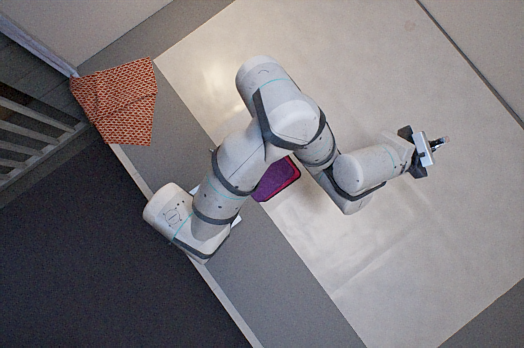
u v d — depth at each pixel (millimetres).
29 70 1234
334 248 1169
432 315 1144
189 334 1878
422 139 809
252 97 562
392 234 1173
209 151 1208
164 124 1219
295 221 1179
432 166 1199
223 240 792
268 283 1158
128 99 1217
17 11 922
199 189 687
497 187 1190
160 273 1914
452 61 1240
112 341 1875
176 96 1230
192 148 1209
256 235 1176
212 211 674
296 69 1233
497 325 1141
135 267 1918
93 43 1196
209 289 1904
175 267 1917
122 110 1224
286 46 1246
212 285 1161
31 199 1961
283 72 578
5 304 1898
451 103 1223
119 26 1206
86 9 1055
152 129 1217
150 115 1221
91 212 1952
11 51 1121
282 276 1160
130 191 1965
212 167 637
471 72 1236
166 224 753
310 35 1252
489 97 1225
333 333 1139
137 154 1207
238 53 1246
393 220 1179
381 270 1160
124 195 1962
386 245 1169
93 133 1999
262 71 567
